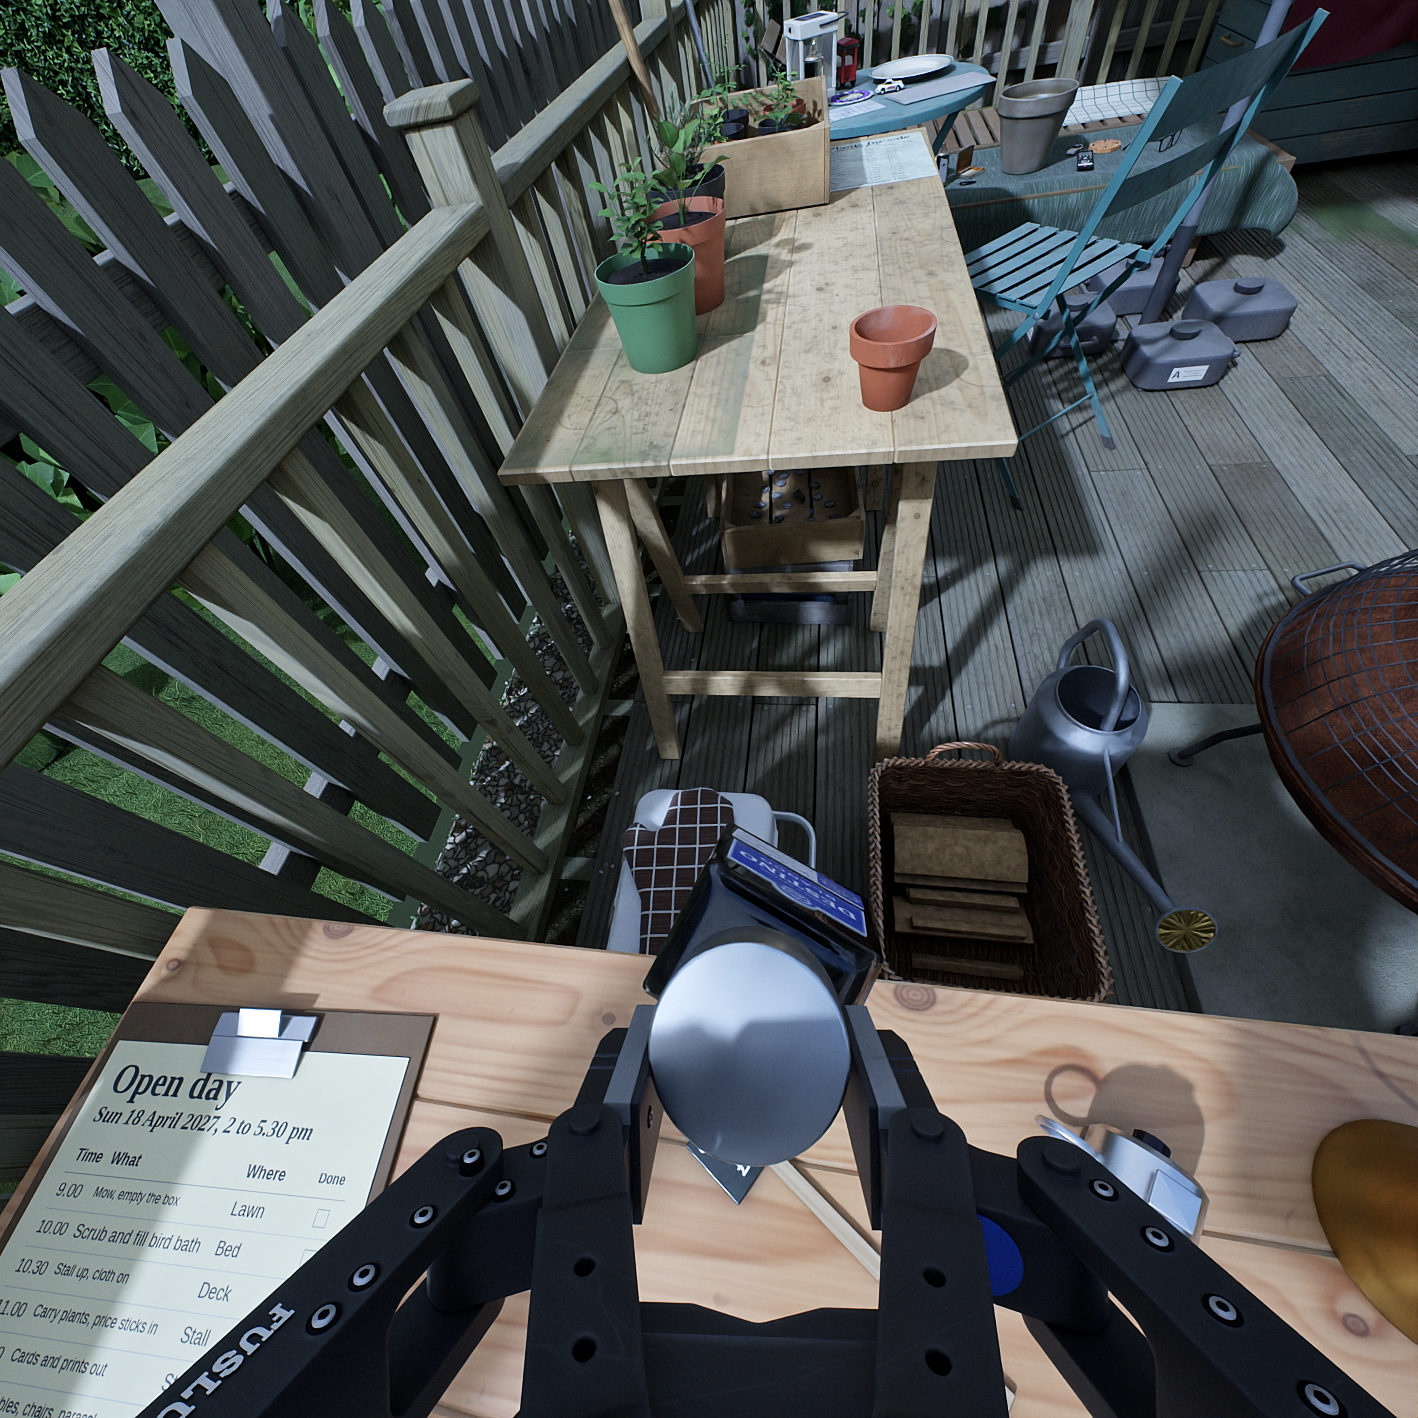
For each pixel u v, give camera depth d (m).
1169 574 1.377
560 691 1.447
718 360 0.807
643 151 1.571
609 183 1.328
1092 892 1.010
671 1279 0.282
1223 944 0.907
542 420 0.784
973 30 2.801
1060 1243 0.083
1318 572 0.884
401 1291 0.076
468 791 0.821
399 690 1.145
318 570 0.932
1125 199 1.085
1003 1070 0.309
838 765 1.220
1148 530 1.466
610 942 0.790
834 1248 0.280
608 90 1.217
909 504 0.836
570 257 1.115
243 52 0.784
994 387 0.671
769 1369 0.064
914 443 0.633
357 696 0.625
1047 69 2.875
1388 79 2.200
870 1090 0.108
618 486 0.887
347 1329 0.069
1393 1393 0.232
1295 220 2.270
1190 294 1.927
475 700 0.838
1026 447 1.723
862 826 1.139
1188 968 0.899
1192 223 1.706
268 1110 0.347
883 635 1.399
